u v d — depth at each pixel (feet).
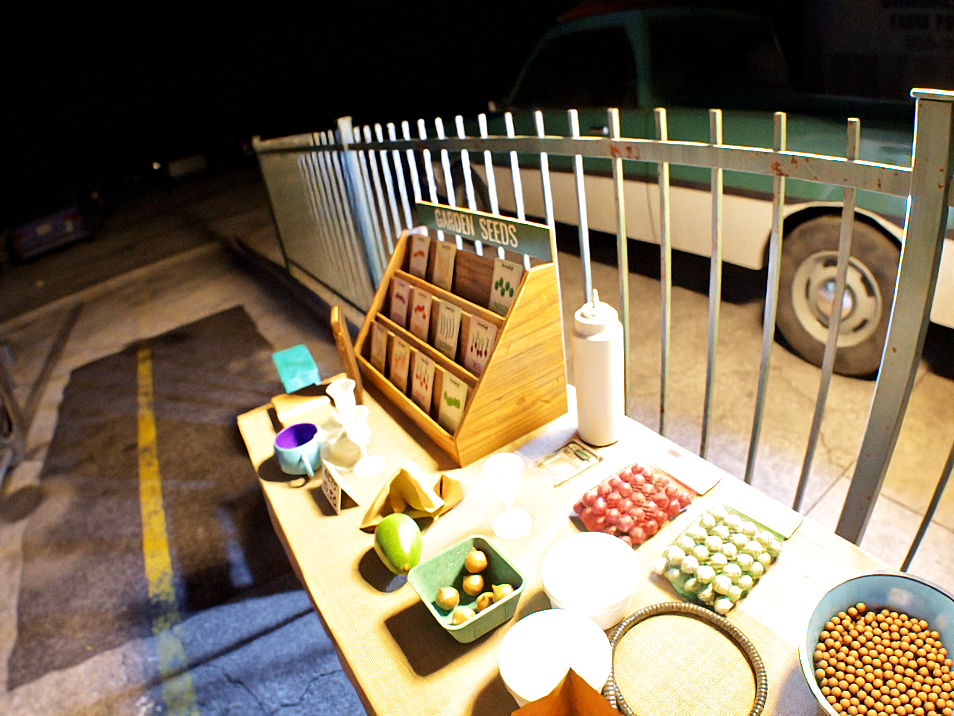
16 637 4.963
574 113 3.672
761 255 7.926
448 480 2.706
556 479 2.864
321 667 4.609
